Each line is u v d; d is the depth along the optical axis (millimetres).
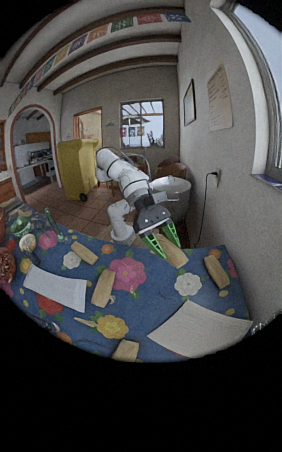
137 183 298
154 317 102
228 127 415
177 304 139
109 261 283
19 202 431
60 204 1761
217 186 558
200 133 853
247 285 128
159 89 1862
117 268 260
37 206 1488
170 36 711
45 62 525
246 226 268
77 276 189
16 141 1836
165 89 1849
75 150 1685
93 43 685
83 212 1637
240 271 202
